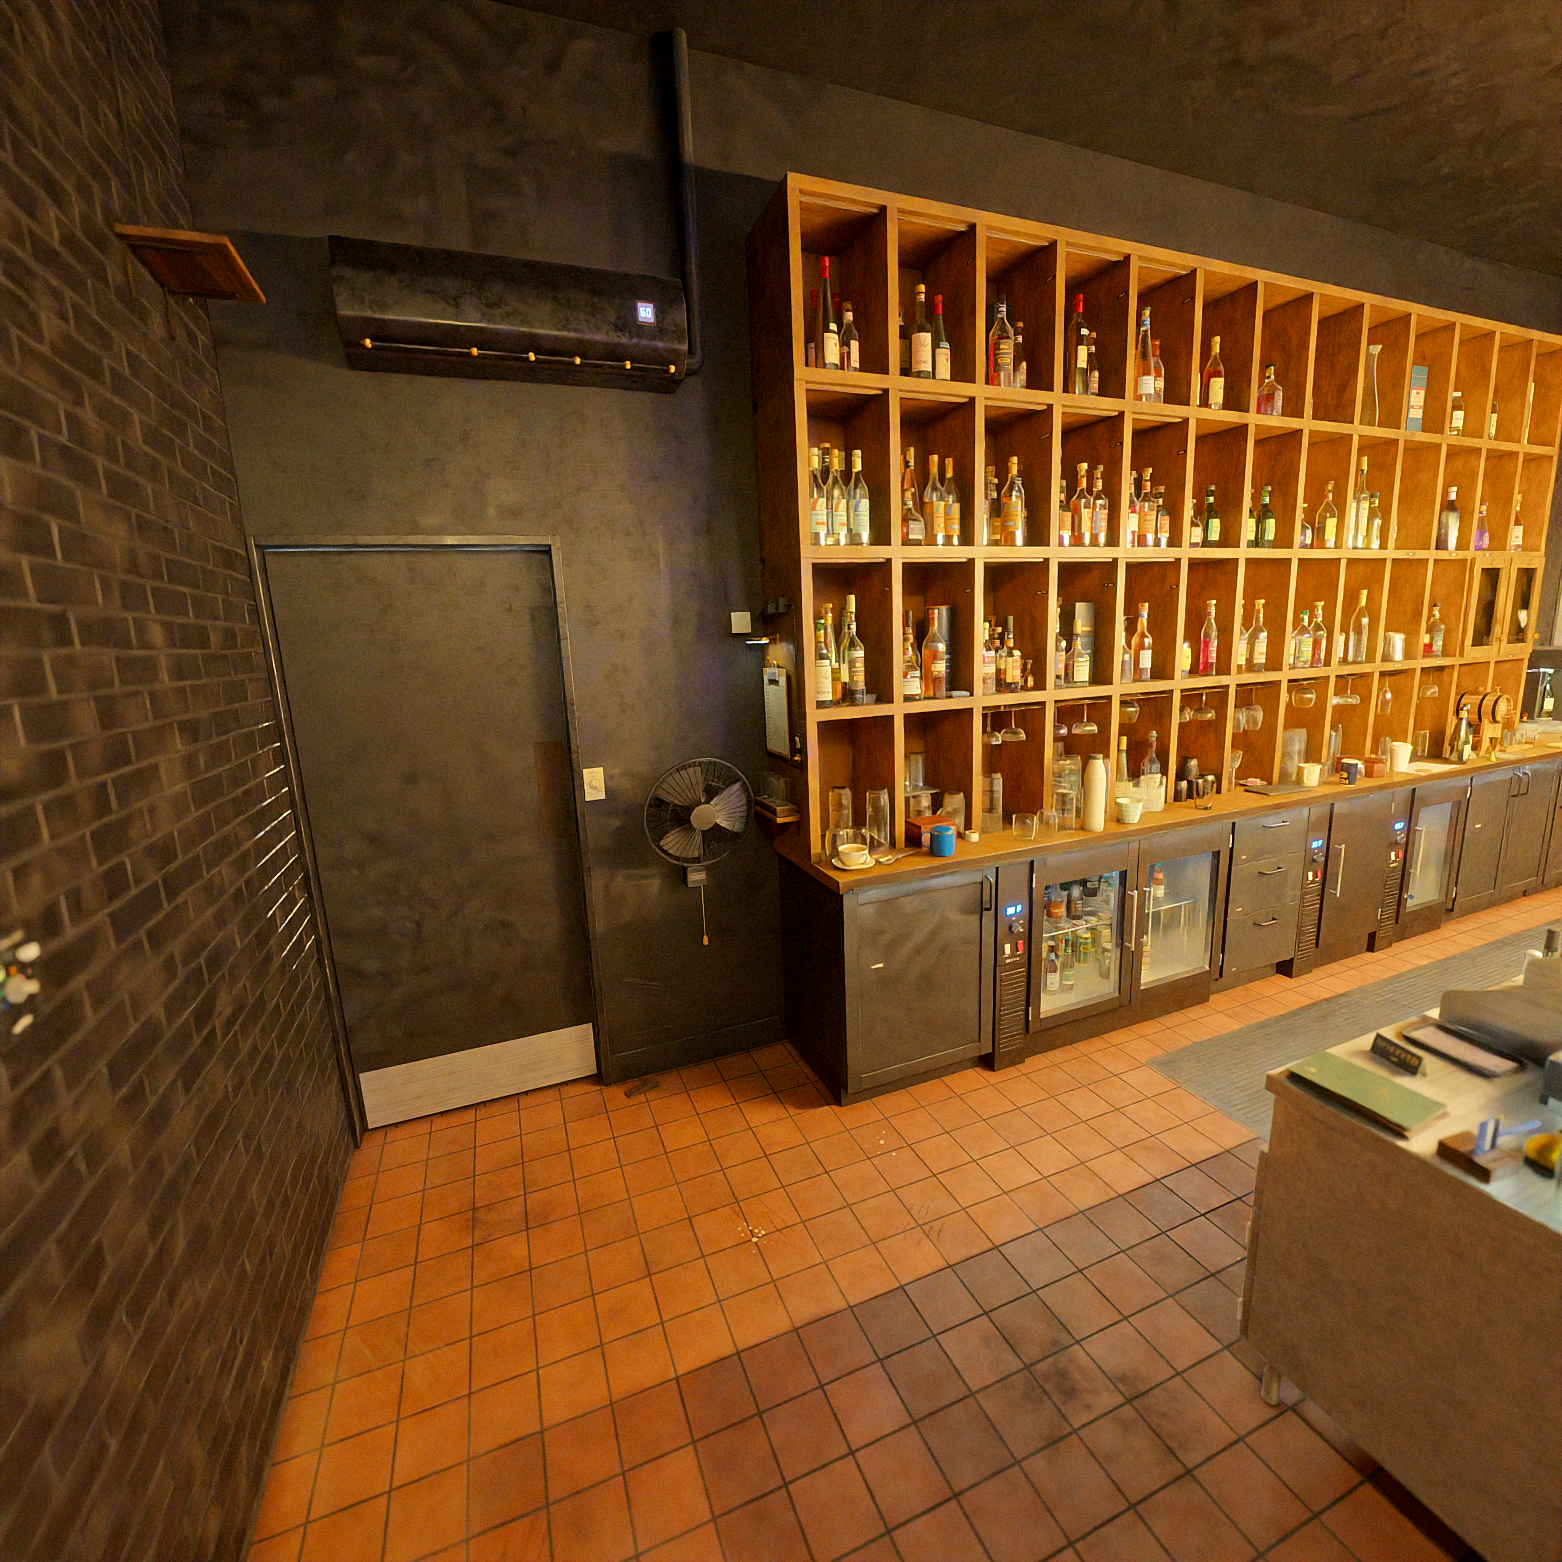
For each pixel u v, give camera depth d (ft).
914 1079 8.906
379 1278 6.470
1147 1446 4.855
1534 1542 3.608
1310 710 11.510
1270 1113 8.078
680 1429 5.111
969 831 9.037
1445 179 10.412
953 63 7.966
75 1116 3.364
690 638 8.669
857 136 8.400
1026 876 8.774
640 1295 6.200
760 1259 6.514
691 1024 9.523
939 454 8.890
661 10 7.119
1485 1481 3.792
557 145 7.317
